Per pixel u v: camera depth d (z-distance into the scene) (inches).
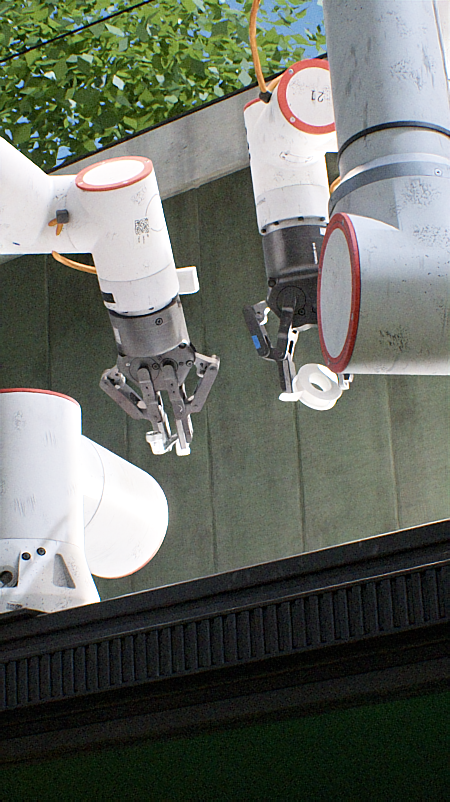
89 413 148.37
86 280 152.15
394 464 129.40
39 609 63.06
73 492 66.26
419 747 75.30
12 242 74.70
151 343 74.97
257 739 71.18
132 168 73.09
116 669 57.29
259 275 140.79
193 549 138.45
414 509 127.21
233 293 141.97
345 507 130.82
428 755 77.53
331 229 53.91
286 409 136.15
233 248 143.06
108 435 146.53
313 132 72.36
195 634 55.78
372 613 52.09
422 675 52.45
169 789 83.20
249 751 73.89
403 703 65.42
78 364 150.43
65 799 84.79
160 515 72.96
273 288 77.09
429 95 54.66
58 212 72.95
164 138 134.88
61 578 64.59
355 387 132.76
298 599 53.75
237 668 54.91
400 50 55.00
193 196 146.96
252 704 55.80
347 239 52.05
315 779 82.50
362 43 55.36
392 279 51.31
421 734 72.17
